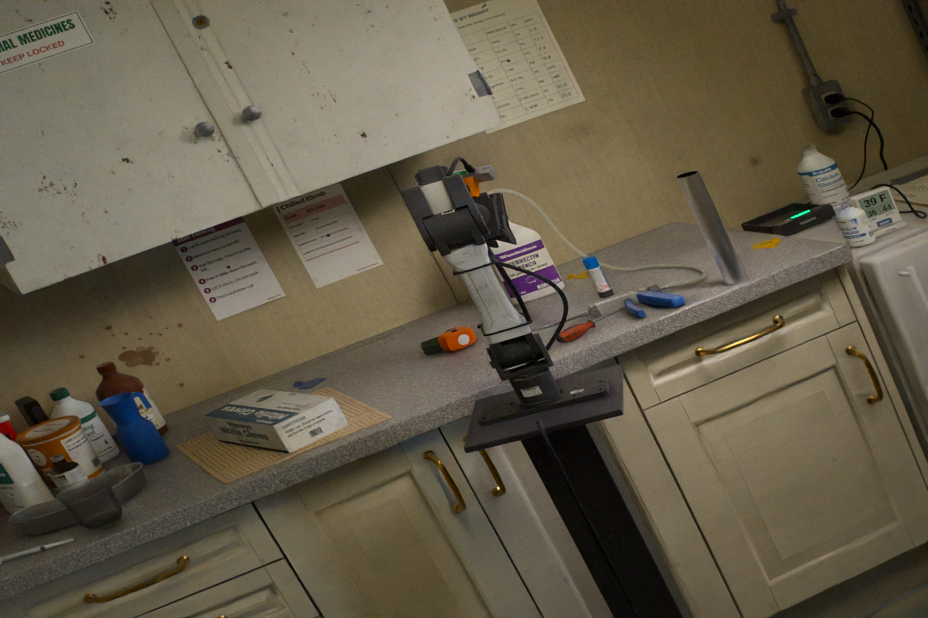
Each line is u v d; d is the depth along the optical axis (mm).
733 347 3008
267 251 3329
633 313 2997
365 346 3366
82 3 2824
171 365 3301
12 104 2814
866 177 3781
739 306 3048
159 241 2945
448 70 3075
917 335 3169
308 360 3397
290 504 2814
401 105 3055
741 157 3660
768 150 3681
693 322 2974
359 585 2892
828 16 3677
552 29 3456
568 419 2602
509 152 3470
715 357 3055
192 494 2763
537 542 2988
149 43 2877
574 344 2953
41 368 3212
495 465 2933
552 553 3002
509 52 3430
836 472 3187
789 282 3029
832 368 3151
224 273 3304
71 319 3216
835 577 3230
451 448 2899
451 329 3213
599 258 3499
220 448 2964
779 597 3192
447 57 3069
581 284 3338
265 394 2998
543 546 2994
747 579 3158
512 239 3029
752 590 3167
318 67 2989
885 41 3739
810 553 3204
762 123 3664
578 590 3044
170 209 2941
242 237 3304
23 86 2815
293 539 2827
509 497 2953
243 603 2820
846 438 3183
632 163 3571
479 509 2937
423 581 2925
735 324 3061
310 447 2815
